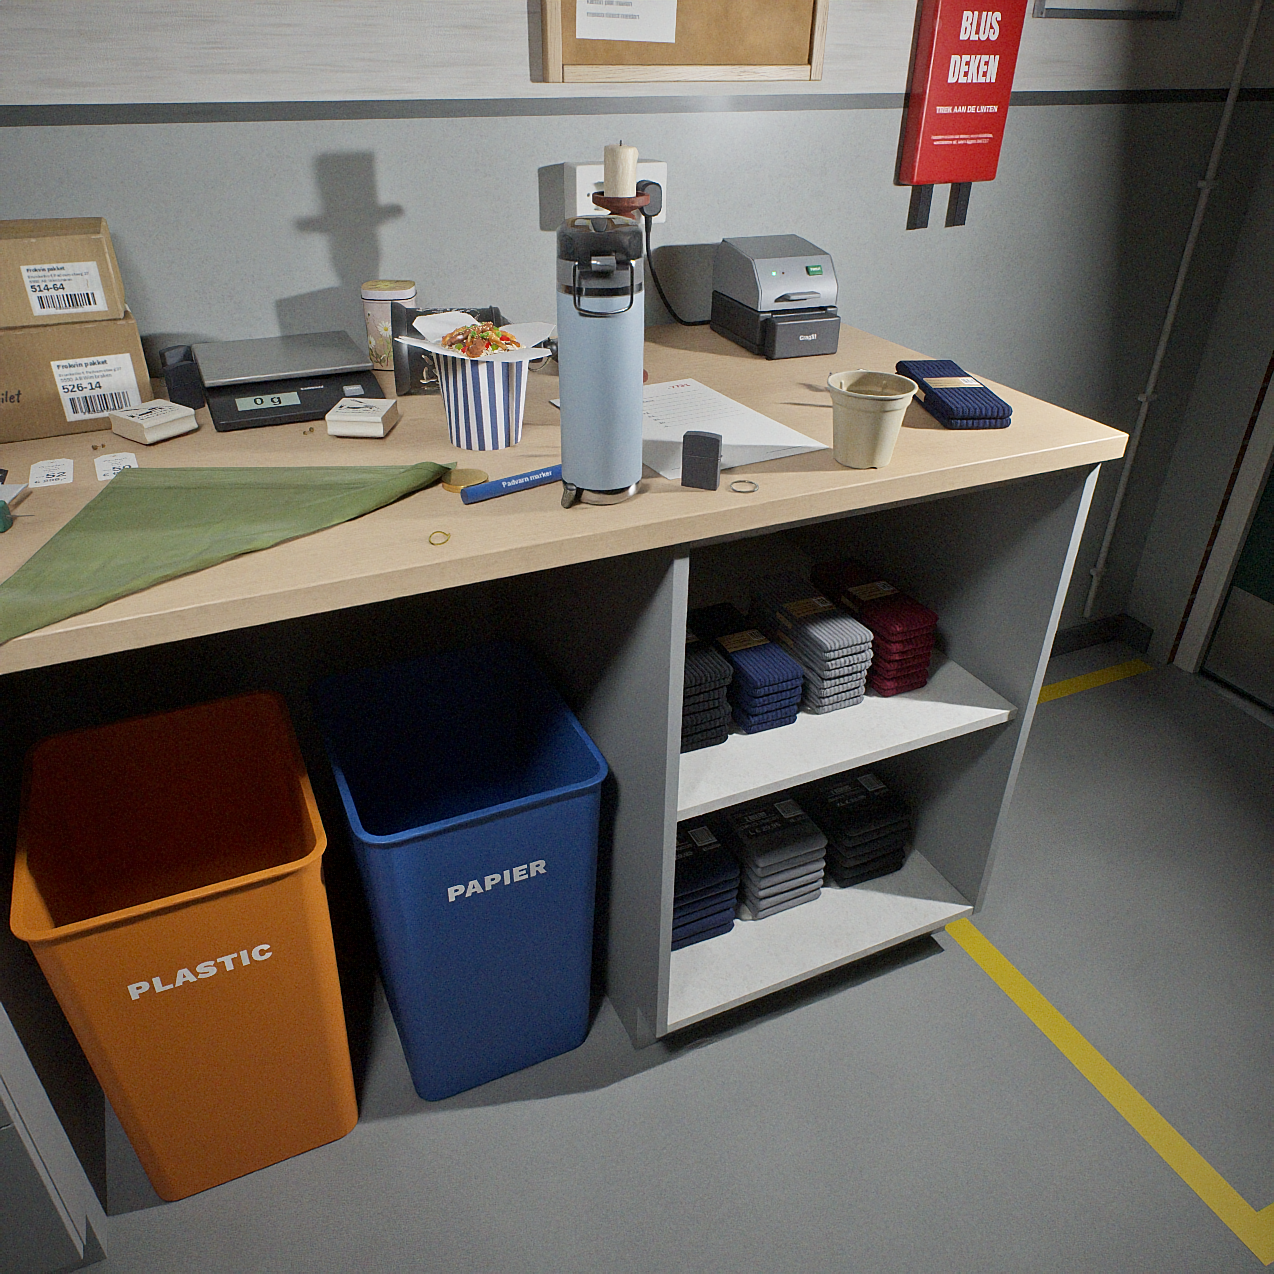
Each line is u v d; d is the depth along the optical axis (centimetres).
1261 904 176.6
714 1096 143.7
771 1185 132.6
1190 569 232.3
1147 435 223.6
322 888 115.0
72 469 105.6
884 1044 151.4
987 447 114.2
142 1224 127.5
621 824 134.3
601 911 151.5
